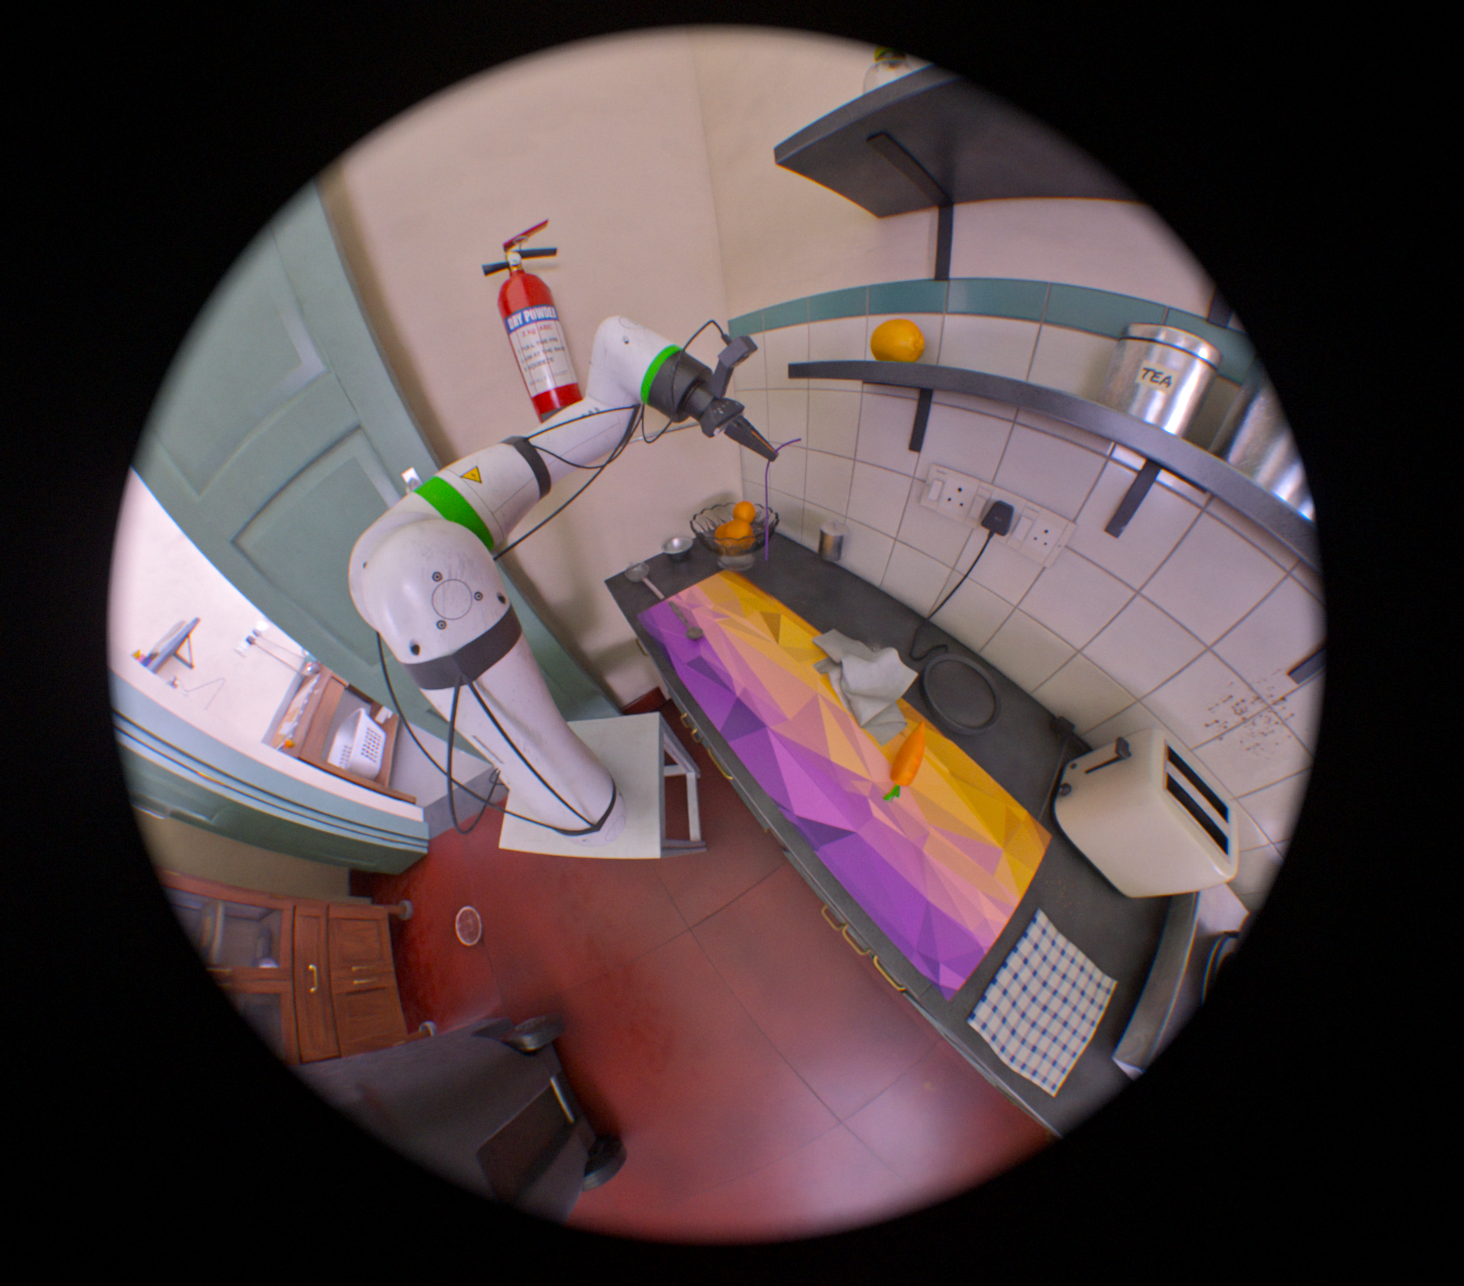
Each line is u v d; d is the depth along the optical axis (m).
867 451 0.498
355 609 0.372
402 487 0.323
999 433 0.275
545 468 0.316
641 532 0.836
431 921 0.693
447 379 0.324
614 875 0.920
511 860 0.950
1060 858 0.216
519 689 0.203
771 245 0.313
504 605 0.186
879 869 0.297
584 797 0.298
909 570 0.569
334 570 0.307
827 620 0.625
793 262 0.318
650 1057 0.429
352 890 0.610
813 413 0.545
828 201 0.185
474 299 0.254
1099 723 0.279
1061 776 0.286
